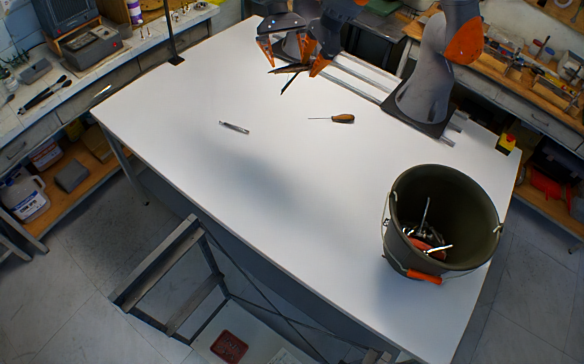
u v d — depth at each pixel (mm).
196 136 1149
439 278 827
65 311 1336
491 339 1541
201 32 1725
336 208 1045
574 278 1810
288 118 1259
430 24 1078
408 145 1255
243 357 1283
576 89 1629
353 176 1130
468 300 905
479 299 1677
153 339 1355
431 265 775
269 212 1006
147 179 1609
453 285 930
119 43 1306
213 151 1118
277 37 1577
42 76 1194
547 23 1679
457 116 1412
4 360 1098
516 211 2085
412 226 1032
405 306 878
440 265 710
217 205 996
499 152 1312
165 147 1103
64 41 1368
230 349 1294
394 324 844
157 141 1114
